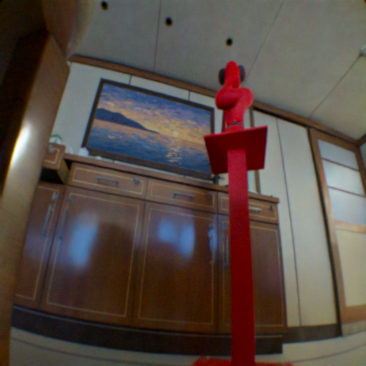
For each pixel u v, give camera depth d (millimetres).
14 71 140
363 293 1964
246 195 1022
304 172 2379
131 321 1100
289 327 1714
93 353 913
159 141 2030
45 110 153
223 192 1493
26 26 147
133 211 1289
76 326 1061
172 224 1319
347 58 1925
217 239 1356
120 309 1090
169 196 1379
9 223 121
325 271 1992
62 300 1033
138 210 1298
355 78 2085
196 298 1201
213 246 1287
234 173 1084
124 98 2109
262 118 2512
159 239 1268
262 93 2449
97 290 1094
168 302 1159
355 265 2060
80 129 1897
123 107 2068
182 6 1773
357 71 2012
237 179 1067
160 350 1120
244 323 828
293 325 1729
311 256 2013
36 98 143
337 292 1896
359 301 1919
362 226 2271
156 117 2120
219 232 1375
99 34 2011
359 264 2079
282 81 2284
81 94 2030
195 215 1377
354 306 1876
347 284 1954
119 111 2041
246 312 841
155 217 1309
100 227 1211
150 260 1214
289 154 2416
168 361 975
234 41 1988
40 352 729
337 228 2158
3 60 171
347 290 1930
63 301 1033
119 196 1301
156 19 1879
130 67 2310
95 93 2072
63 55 181
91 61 2185
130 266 1177
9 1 126
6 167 119
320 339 1731
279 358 1124
